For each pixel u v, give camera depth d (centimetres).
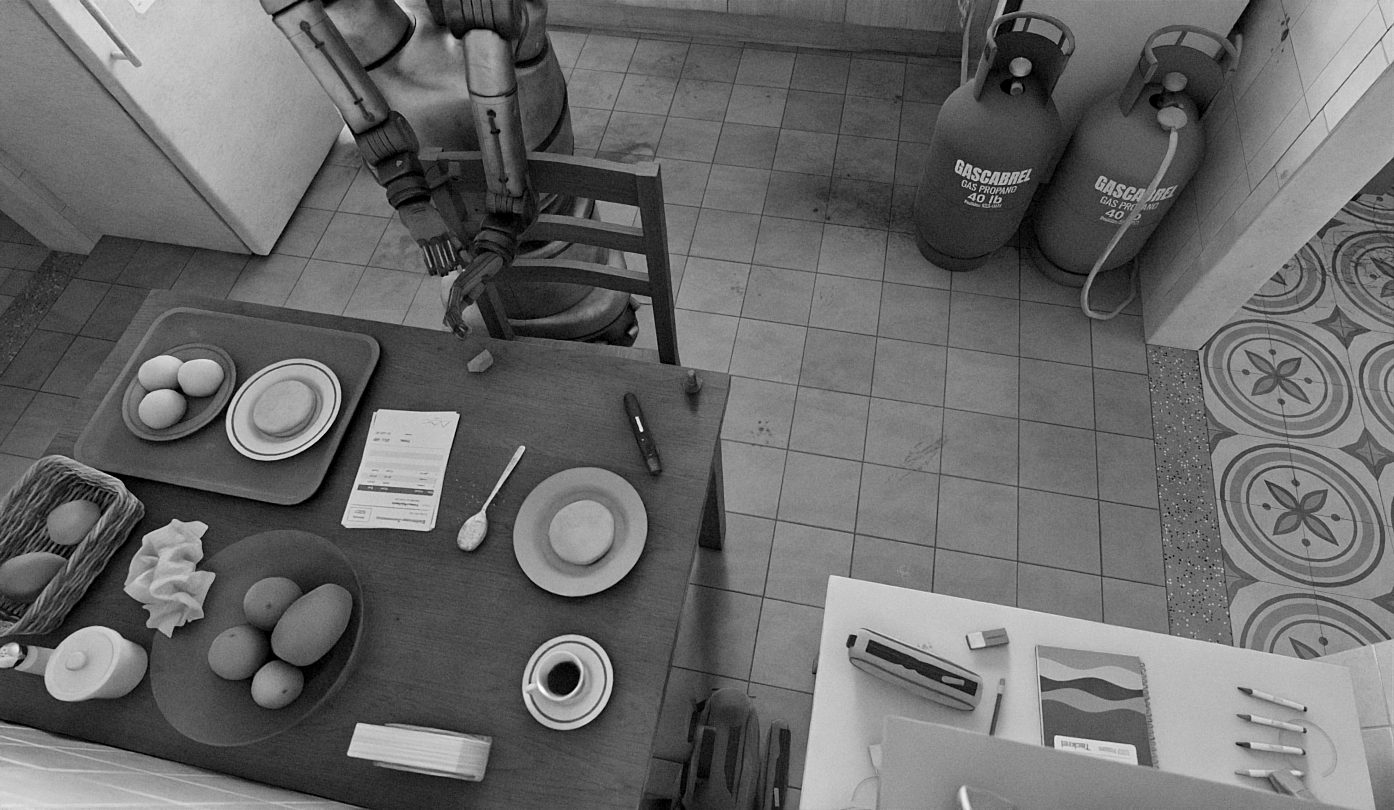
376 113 106.9
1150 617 174.7
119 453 121.4
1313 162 149.2
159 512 116.6
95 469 112.9
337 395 122.7
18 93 186.8
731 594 181.8
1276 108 161.6
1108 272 216.4
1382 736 109.5
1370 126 140.2
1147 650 112.9
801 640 176.0
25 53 173.5
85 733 101.7
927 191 204.7
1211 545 182.0
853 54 271.4
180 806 68.2
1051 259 214.7
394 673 103.7
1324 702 108.5
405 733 89.8
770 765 146.6
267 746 99.9
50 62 174.5
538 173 124.0
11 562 107.9
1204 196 187.5
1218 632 172.4
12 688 105.0
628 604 106.8
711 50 275.8
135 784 74.8
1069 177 191.7
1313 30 152.7
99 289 235.4
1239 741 106.6
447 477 117.3
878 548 185.5
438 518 114.1
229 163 212.5
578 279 144.3
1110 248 186.6
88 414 125.7
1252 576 178.1
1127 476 191.3
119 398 125.2
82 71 175.0
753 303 221.6
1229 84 183.5
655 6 265.1
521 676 102.8
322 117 247.3
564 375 125.1
